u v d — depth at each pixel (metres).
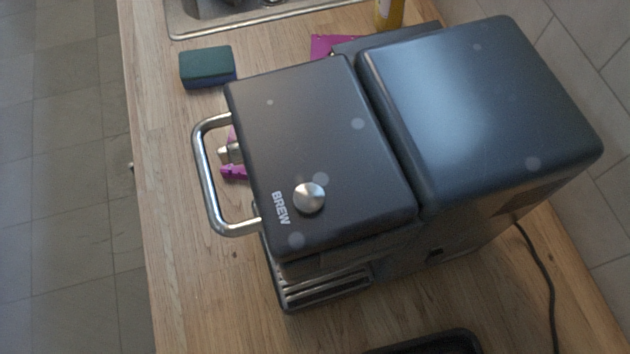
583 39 0.486
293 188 0.306
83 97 1.838
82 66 1.916
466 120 0.331
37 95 1.846
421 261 0.489
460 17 0.728
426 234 0.363
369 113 0.335
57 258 1.519
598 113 0.492
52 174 1.671
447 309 0.556
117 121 1.780
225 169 0.627
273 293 0.568
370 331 0.545
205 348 0.537
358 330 0.546
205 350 0.536
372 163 0.315
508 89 0.345
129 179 1.658
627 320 0.527
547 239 0.598
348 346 0.537
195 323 0.551
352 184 0.307
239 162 0.403
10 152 1.718
